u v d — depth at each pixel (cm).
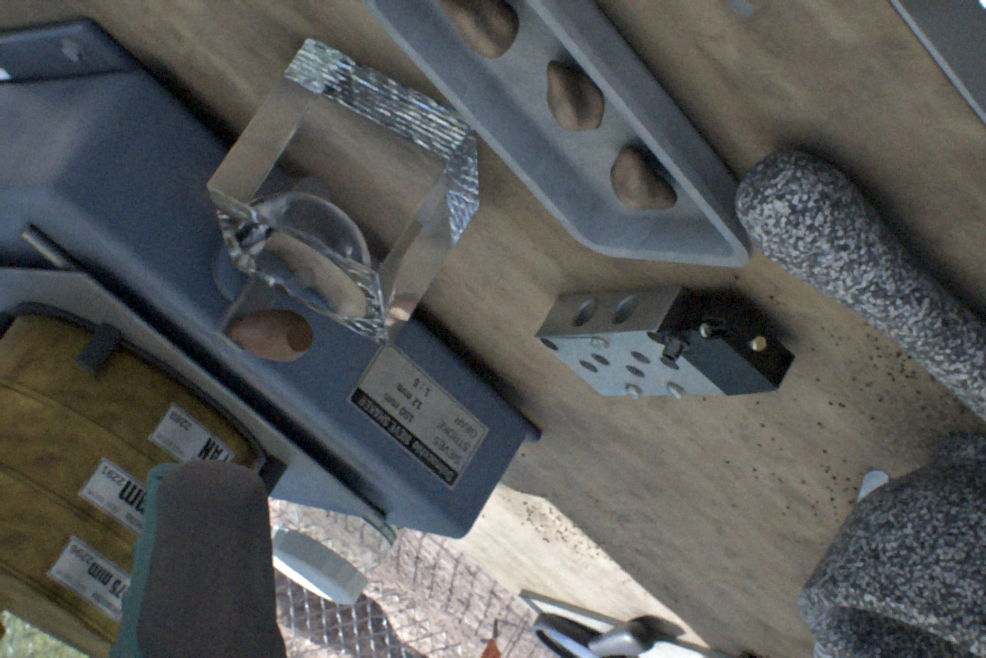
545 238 86.9
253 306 91.8
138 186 91.4
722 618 124.0
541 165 77.1
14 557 95.0
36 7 95.0
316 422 98.8
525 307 95.4
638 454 105.3
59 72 98.6
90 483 96.7
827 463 92.4
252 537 20.5
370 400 100.0
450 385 103.1
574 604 140.6
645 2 65.7
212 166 93.8
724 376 82.9
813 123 66.7
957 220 67.4
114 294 96.7
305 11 79.8
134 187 91.3
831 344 81.0
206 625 19.0
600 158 76.9
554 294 92.0
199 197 93.4
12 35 98.3
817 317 79.5
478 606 541.9
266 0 80.9
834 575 78.3
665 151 69.1
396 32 72.0
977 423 80.3
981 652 74.3
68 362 98.6
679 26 65.8
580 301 89.7
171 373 99.0
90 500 96.6
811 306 78.9
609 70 66.9
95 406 97.7
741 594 117.4
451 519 103.7
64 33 93.8
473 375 104.2
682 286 83.7
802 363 84.1
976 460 80.0
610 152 76.0
